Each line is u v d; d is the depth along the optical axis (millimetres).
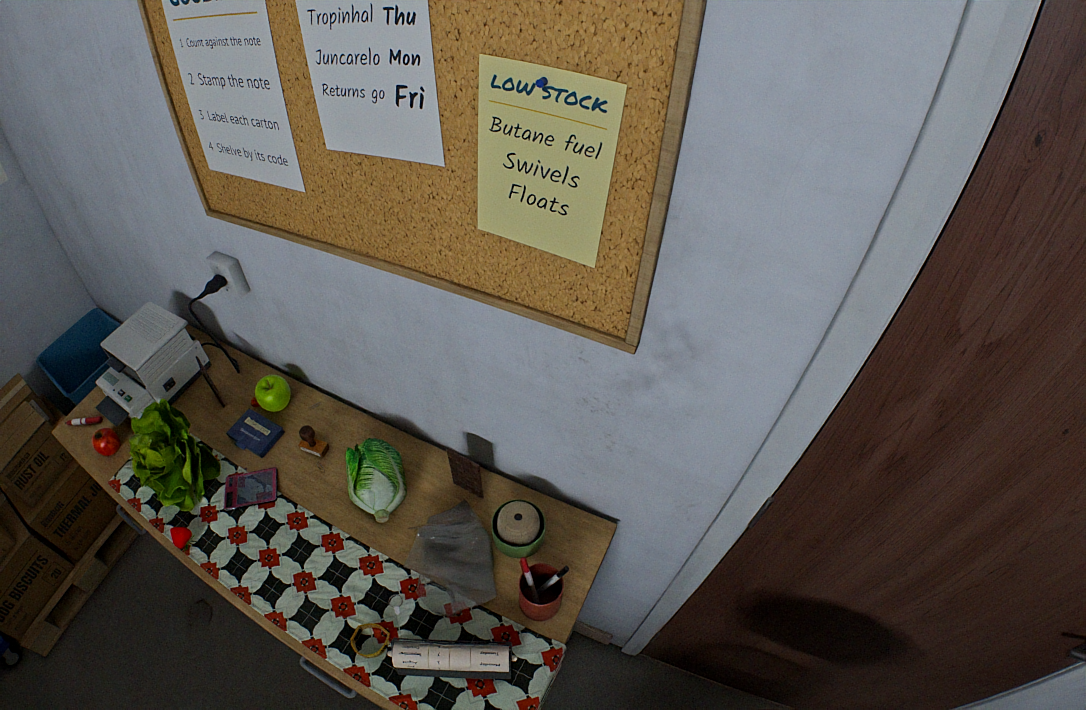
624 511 947
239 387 1144
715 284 541
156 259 1145
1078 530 496
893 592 772
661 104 417
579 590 872
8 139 1173
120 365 986
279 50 532
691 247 523
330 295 880
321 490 979
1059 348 385
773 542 820
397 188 618
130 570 1599
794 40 343
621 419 766
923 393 504
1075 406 408
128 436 1027
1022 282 371
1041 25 235
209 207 834
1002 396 453
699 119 427
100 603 1489
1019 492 515
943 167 339
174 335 1043
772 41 352
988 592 661
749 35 357
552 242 576
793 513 745
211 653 1448
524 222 573
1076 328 362
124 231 1135
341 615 816
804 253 469
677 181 479
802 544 789
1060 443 444
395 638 748
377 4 446
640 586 1160
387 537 923
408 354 897
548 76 440
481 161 539
